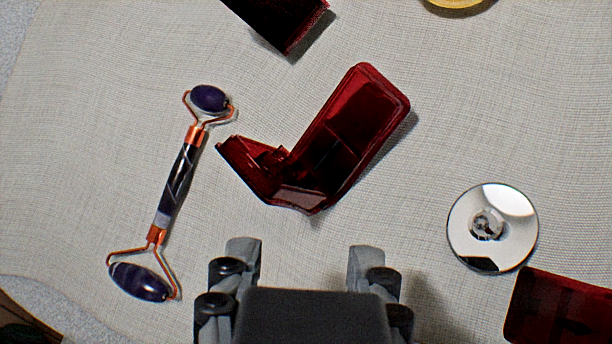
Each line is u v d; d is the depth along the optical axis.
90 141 0.441
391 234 0.357
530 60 0.370
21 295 0.413
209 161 0.407
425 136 0.373
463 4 0.377
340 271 0.358
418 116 0.379
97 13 0.482
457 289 0.335
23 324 1.307
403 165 0.371
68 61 0.474
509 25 0.383
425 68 0.389
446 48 0.390
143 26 0.464
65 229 0.421
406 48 0.398
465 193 0.333
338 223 0.368
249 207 0.389
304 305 0.128
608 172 0.333
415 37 0.399
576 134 0.346
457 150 0.364
